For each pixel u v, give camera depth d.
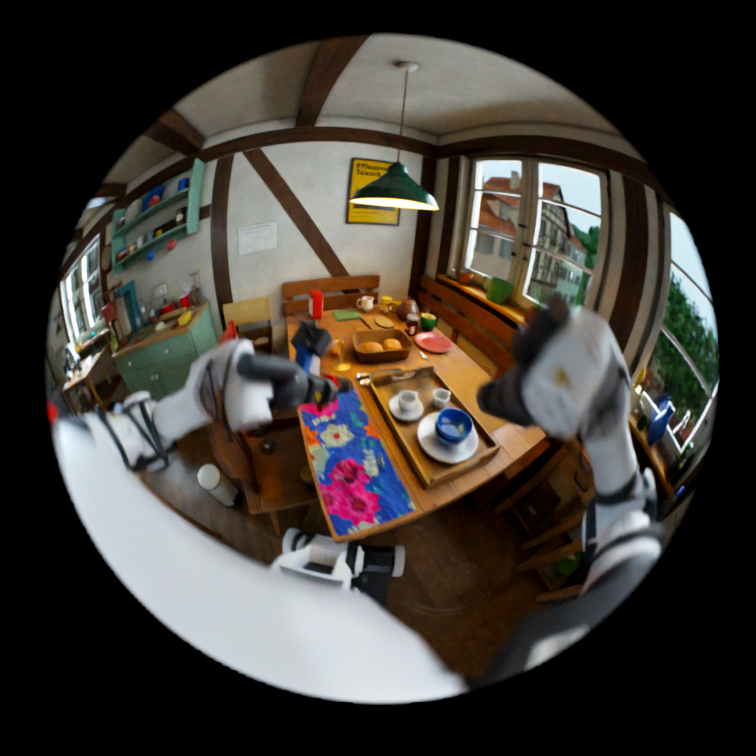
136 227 0.507
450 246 1.552
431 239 1.744
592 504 0.151
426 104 0.539
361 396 0.845
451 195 1.325
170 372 1.057
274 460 0.876
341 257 1.615
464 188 1.212
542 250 0.895
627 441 0.105
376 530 0.456
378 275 1.781
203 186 0.735
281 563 0.286
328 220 1.388
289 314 1.681
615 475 0.109
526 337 0.188
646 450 0.308
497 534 0.960
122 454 0.107
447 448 0.648
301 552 0.365
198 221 0.904
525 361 0.211
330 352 1.062
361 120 0.839
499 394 0.289
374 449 0.662
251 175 0.894
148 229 0.626
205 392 0.279
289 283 1.534
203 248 1.070
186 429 0.249
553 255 0.838
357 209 1.401
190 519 0.567
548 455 1.017
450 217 1.436
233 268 1.296
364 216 1.457
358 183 1.257
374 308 1.531
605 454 0.121
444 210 1.465
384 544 0.958
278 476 0.816
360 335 1.107
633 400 0.443
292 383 0.342
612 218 0.362
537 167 0.599
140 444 0.170
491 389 0.331
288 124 0.677
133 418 0.170
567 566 0.429
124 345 0.740
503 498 1.176
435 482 0.550
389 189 0.555
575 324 0.151
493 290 1.206
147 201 0.424
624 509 0.081
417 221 1.624
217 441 0.508
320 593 0.051
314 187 1.172
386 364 1.019
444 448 0.648
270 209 1.152
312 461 0.604
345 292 1.810
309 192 1.186
